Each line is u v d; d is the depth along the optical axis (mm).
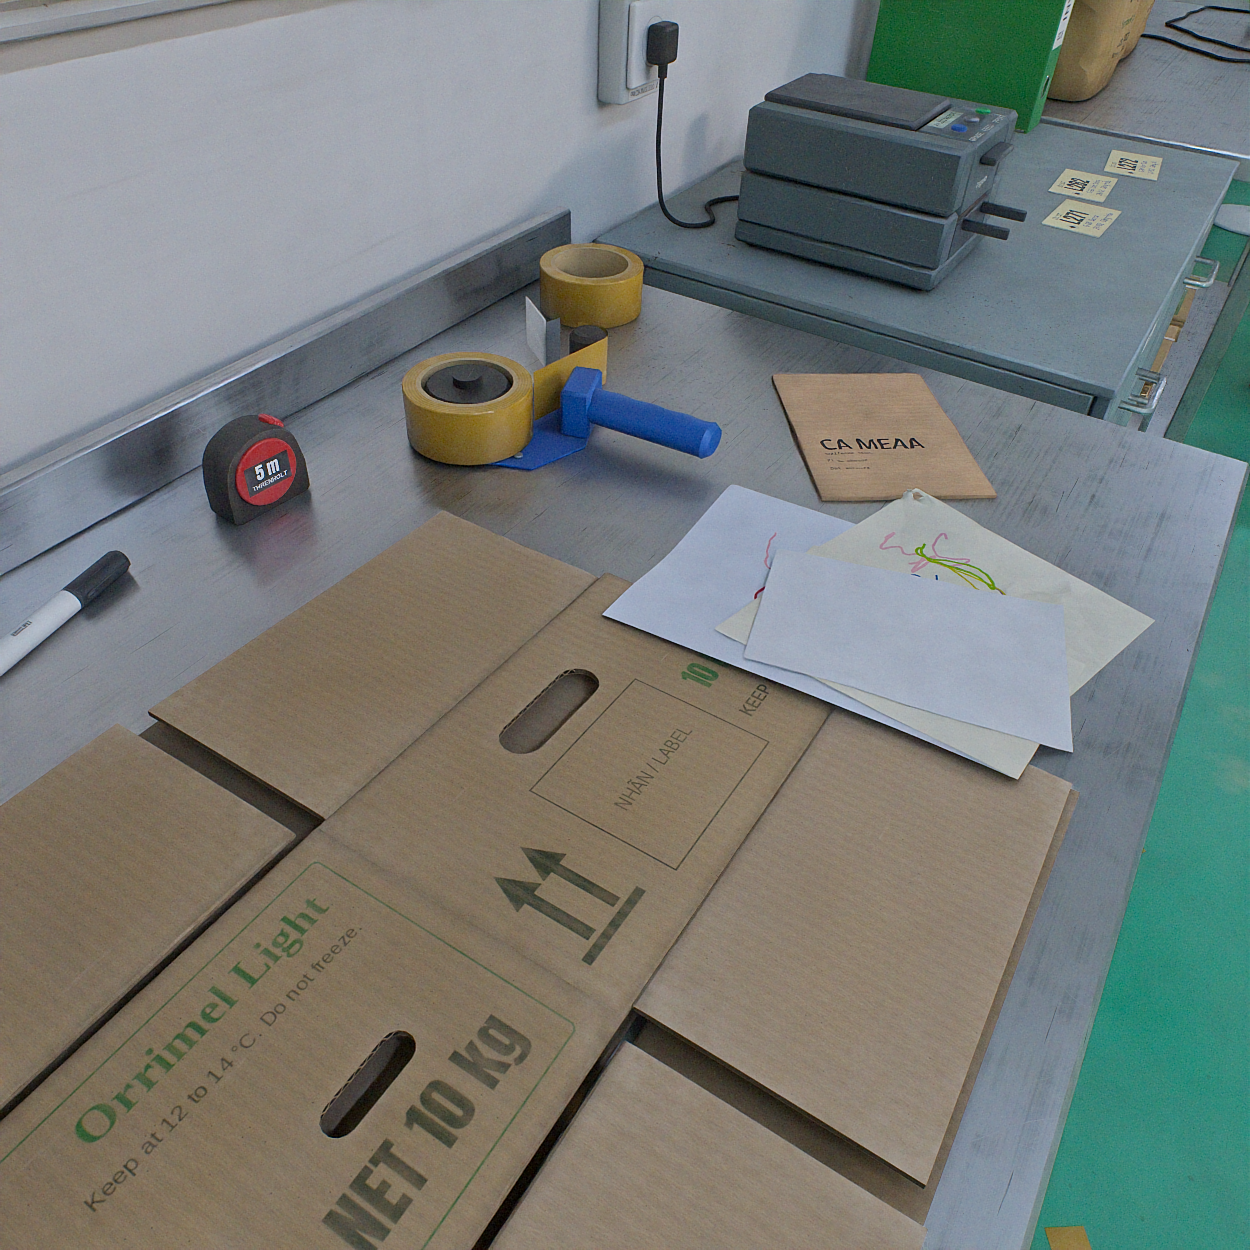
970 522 801
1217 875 1591
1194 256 1445
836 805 564
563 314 1029
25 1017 446
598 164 1211
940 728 616
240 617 684
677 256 1186
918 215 1086
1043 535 795
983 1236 419
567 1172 408
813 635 684
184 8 682
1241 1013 1417
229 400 814
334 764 564
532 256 1092
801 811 559
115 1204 391
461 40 942
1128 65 2021
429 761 569
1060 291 1157
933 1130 429
